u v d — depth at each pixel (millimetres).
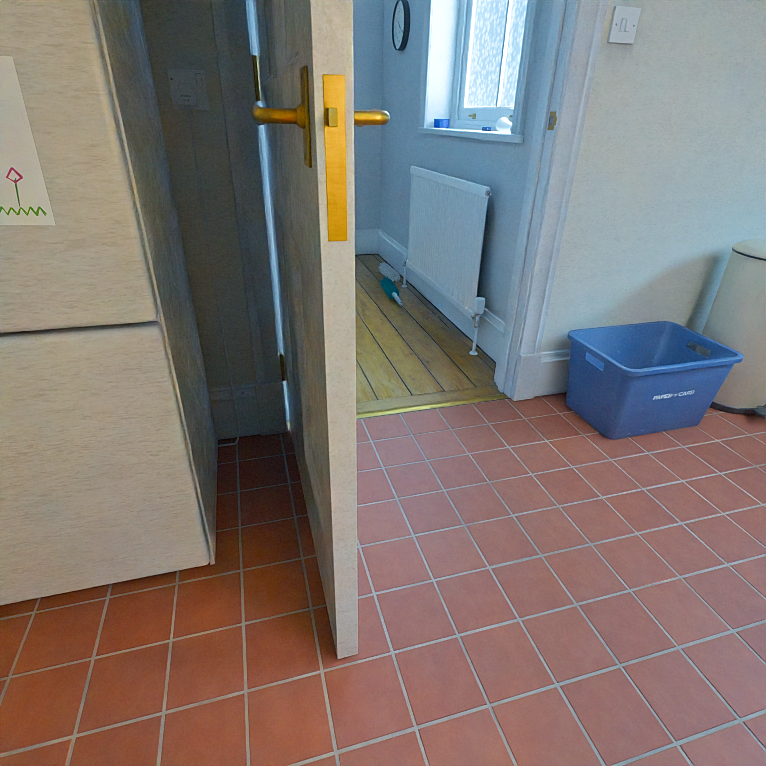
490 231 2230
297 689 970
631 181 1684
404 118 3133
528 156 1879
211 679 984
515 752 881
